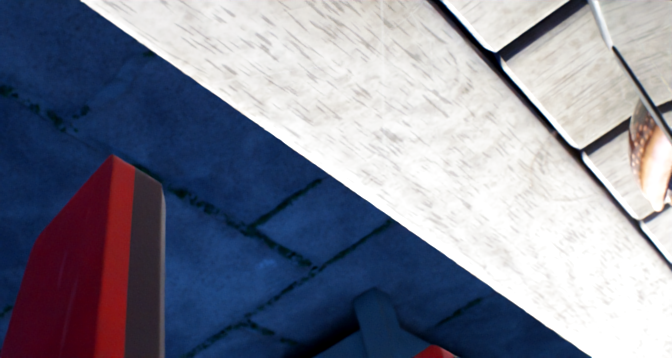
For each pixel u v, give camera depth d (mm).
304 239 1585
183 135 1320
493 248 393
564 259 417
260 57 277
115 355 75
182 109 1280
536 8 291
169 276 1574
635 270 444
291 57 280
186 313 1677
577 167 363
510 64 308
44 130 1242
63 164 1303
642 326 500
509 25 294
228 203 1461
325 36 277
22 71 1151
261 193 1462
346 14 272
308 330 1826
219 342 1784
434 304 1869
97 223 91
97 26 1130
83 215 97
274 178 1442
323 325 1825
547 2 290
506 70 312
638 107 323
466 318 1951
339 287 1731
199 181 1404
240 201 1465
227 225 1506
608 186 382
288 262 1634
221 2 257
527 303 440
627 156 366
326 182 1480
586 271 431
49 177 1316
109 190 94
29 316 94
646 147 319
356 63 289
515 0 286
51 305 90
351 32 279
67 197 1358
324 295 1740
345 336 1881
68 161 1301
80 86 1198
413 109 312
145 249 90
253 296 1686
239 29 267
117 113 1254
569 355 2247
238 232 1528
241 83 284
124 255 87
